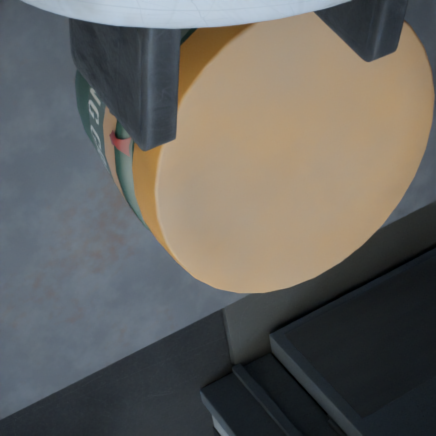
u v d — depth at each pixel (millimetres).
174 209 342
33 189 412
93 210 431
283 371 1887
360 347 1827
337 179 372
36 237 424
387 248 1947
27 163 405
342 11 147
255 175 352
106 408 1795
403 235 1951
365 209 386
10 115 392
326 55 342
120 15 106
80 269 443
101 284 452
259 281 377
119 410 1813
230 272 368
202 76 322
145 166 338
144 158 337
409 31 354
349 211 383
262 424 1803
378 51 145
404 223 1936
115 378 1771
